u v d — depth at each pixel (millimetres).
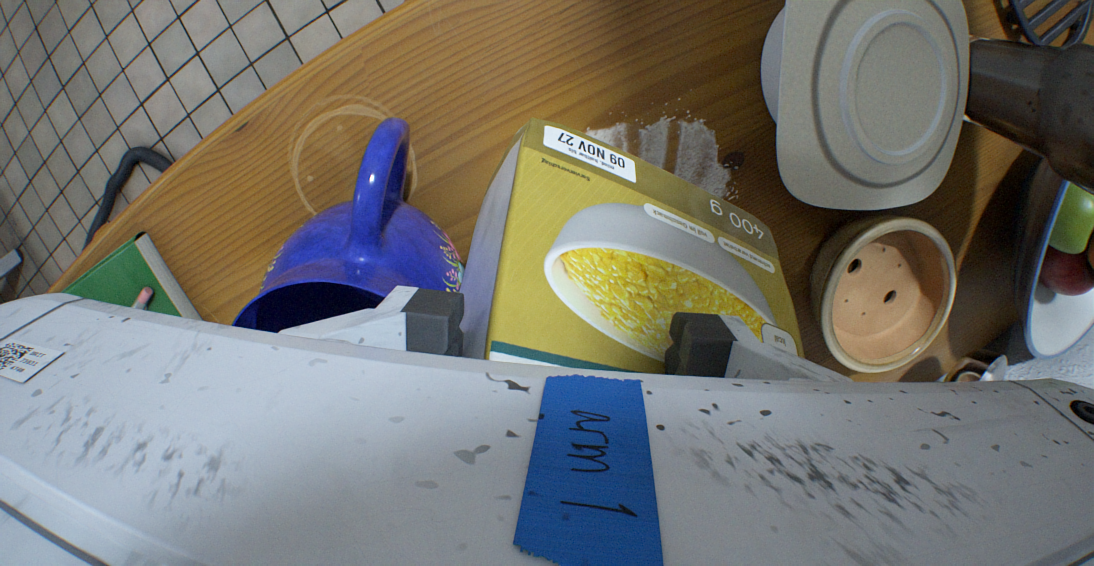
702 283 133
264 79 973
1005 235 339
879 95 206
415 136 256
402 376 53
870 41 193
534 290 108
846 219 310
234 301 285
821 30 194
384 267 184
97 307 57
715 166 282
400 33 231
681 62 253
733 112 269
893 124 214
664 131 270
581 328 108
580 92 256
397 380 52
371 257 181
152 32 865
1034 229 261
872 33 188
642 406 51
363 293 290
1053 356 312
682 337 100
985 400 53
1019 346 379
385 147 170
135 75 901
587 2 234
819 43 197
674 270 131
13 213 967
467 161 266
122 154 979
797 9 193
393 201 233
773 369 84
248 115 237
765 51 249
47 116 880
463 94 249
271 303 224
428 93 247
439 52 238
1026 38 242
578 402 51
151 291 254
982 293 365
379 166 167
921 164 229
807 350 359
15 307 50
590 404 51
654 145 273
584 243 122
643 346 112
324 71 234
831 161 224
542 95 254
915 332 336
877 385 59
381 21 227
